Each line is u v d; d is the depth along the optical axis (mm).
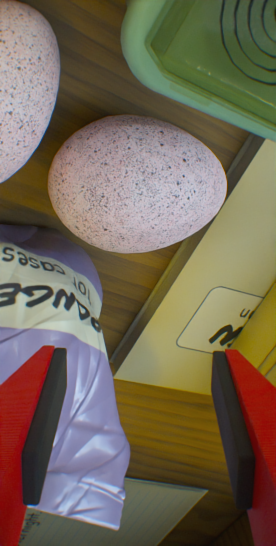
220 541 556
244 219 337
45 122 248
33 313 265
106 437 277
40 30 234
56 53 242
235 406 92
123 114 301
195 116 310
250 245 349
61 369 103
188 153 272
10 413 85
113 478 287
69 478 276
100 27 274
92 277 307
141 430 449
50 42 238
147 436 454
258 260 357
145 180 261
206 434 468
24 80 230
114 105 297
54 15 267
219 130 318
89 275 305
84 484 280
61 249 303
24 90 230
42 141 300
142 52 214
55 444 256
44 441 85
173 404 439
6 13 229
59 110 293
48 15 267
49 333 261
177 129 280
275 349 354
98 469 282
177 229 277
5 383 94
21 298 266
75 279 294
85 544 516
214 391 107
